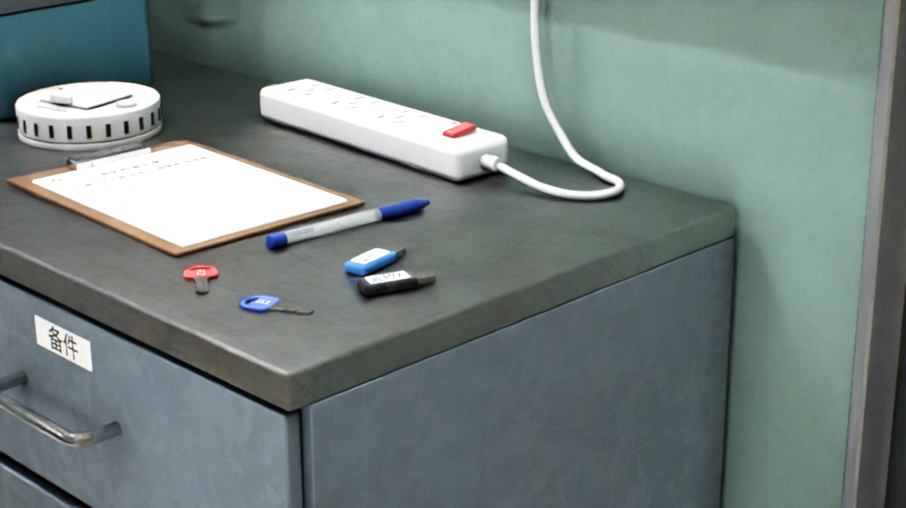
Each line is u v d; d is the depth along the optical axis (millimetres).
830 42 1137
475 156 1276
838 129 1150
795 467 1253
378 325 1001
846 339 1189
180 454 1045
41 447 1184
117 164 1314
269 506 984
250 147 1375
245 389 968
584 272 1107
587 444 1158
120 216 1189
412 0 1432
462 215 1201
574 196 1230
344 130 1366
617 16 1269
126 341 1059
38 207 1225
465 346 1038
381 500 1016
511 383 1080
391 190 1260
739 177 1223
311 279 1078
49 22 1466
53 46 1475
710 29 1208
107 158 1314
